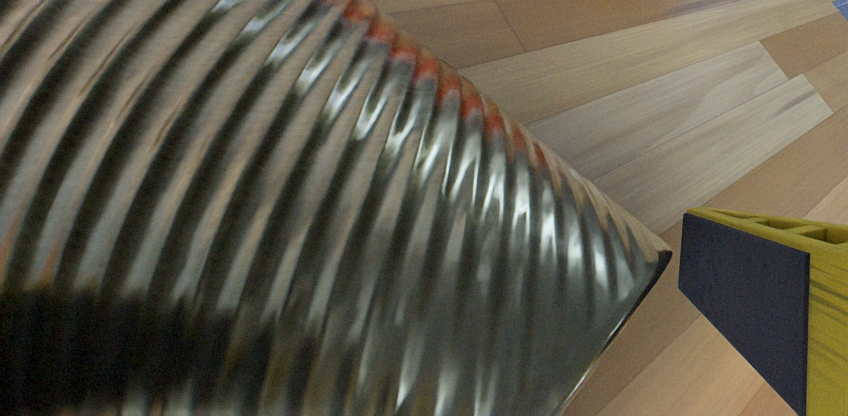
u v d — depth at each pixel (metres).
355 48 0.072
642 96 0.164
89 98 0.051
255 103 0.058
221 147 0.054
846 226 0.075
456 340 0.053
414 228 0.058
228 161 0.053
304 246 0.052
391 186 0.060
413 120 0.069
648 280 0.073
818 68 0.233
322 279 0.051
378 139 0.063
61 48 0.052
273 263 0.050
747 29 0.222
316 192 0.055
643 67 0.173
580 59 0.160
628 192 0.139
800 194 0.175
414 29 0.136
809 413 0.058
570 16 0.170
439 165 0.065
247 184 0.053
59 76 0.051
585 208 0.078
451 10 0.146
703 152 0.163
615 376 0.109
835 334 0.056
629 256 0.075
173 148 0.052
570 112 0.146
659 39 0.187
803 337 0.059
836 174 0.192
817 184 0.182
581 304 0.063
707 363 0.121
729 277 0.077
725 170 0.163
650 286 0.073
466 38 0.143
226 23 0.062
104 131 0.050
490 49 0.145
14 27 0.051
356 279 0.053
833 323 0.056
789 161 0.182
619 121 0.153
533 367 0.055
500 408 0.052
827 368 0.056
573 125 0.144
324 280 0.051
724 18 0.218
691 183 0.153
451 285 0.056
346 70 0.068
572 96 0.150
